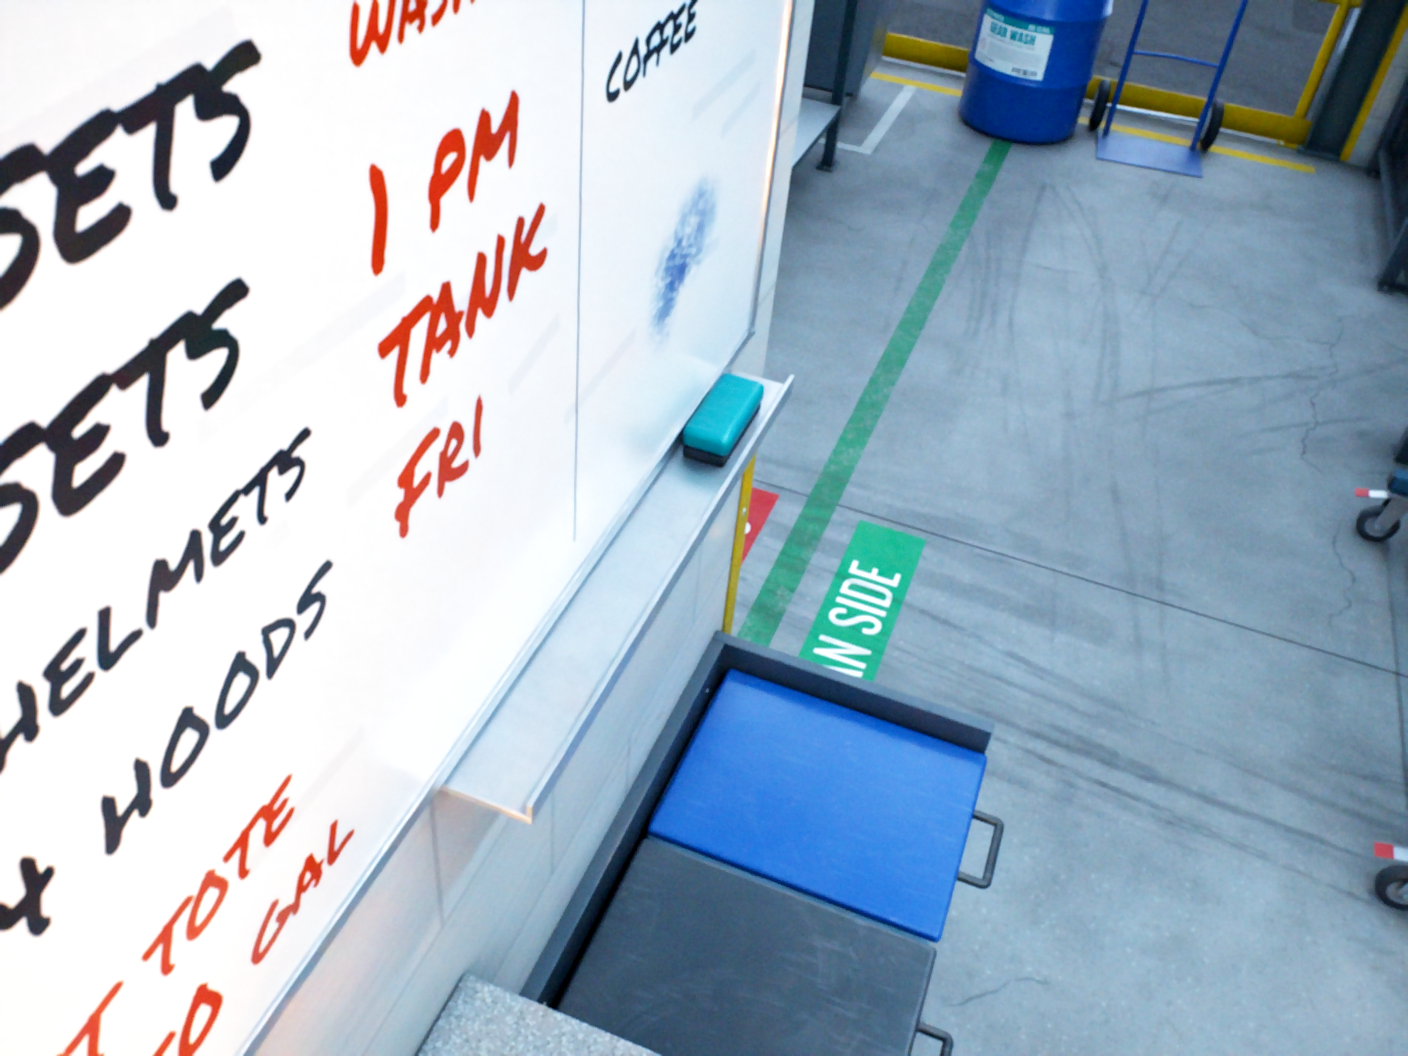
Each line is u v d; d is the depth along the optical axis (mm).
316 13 498
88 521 460
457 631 825
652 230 957
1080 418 3486
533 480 875
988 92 4896
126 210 432
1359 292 4212
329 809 722
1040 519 3122
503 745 906
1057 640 2792
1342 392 3707
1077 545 3055
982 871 2303
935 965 2148
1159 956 2197
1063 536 3078
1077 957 2182
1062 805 2436
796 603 2815
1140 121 5252
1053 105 4852
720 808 1553
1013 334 3811
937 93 5311
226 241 487
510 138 689
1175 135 5164
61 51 386
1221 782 2514
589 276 861
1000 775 2481
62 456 437
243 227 494
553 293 810
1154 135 5144
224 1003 670
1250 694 2711
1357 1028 2121
